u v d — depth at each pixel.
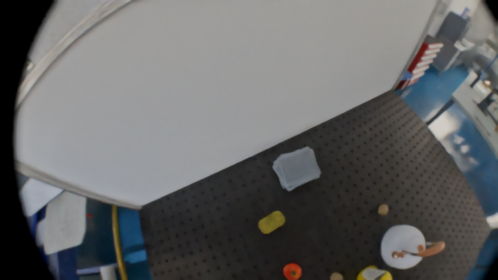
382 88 0.867
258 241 0.574
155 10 0.175
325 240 0.553
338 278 0.433
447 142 1.452
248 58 0.348
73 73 0.152
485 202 0.916
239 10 0.245
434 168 0.633
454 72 2.319
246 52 0.333
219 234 0.594
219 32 0.266
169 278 0.482
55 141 0.193
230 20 0.255
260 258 0.538
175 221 0.624
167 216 0.636
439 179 0.596
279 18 0.292
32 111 0.115
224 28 0.264
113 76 0.213
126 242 1.153
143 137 0.369
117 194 0.489
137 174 0.469
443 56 1.903
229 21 0.256
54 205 0.535
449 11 1.300
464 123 1.568
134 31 0.180
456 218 0.466
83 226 0.491
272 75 0.426
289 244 0.560
